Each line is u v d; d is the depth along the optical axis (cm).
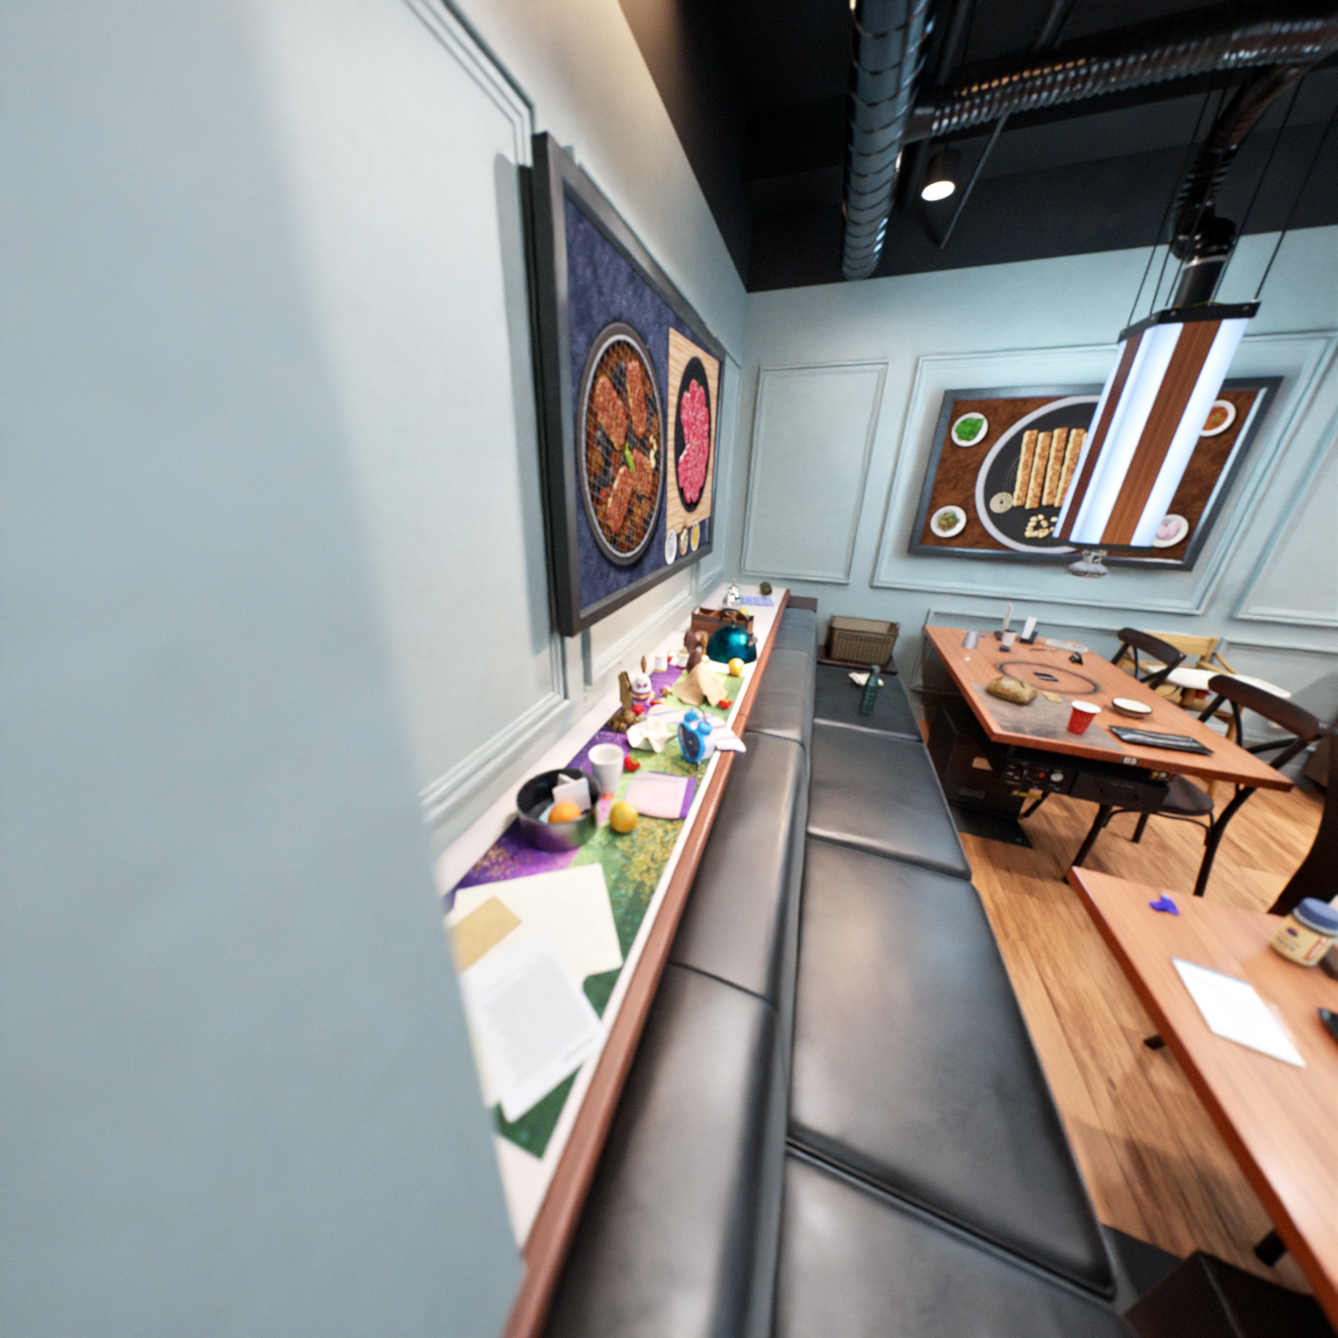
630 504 142.3
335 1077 20.1
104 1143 13.0
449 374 78.4
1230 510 235.2
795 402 287.9
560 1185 50.6
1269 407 212.9
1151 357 164.7
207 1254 16.1
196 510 12.8
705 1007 72.4
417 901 23.3
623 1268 48.3
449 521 83.3
